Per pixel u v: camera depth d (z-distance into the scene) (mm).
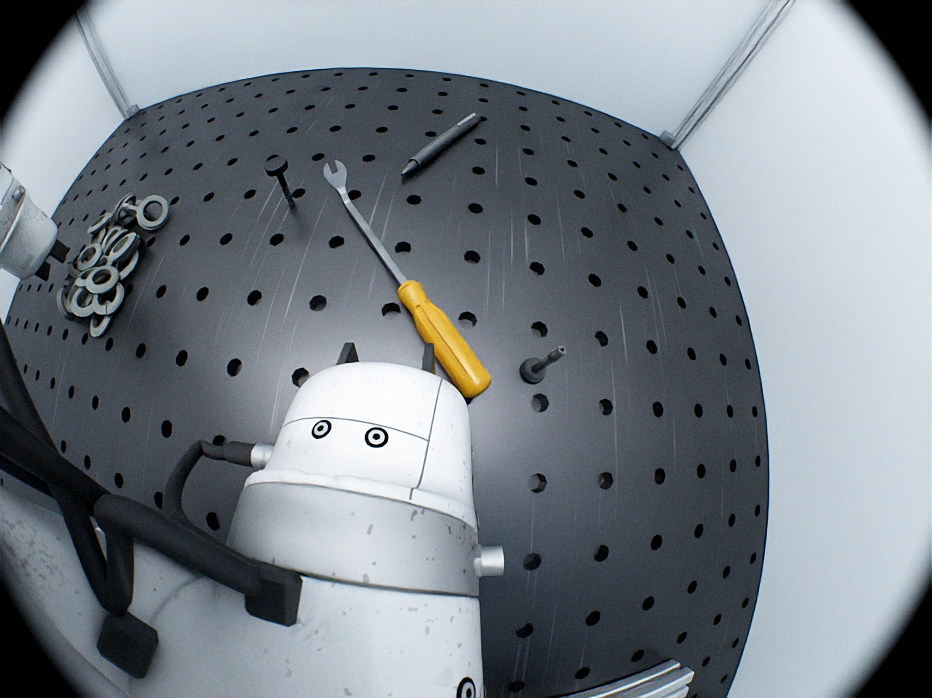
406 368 109
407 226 220
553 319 215
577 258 237
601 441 193
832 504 125
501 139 276
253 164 221
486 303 210
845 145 99
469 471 97
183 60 201
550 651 141
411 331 195
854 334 130
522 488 175
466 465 96
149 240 181
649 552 172
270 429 161
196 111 244
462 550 67
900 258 72
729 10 127
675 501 187
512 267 223
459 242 223
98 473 117
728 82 219
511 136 281
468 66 308
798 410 188
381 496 62
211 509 137
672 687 108
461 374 172
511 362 200
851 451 120
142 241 179
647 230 269
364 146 244
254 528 51
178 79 228
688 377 222
